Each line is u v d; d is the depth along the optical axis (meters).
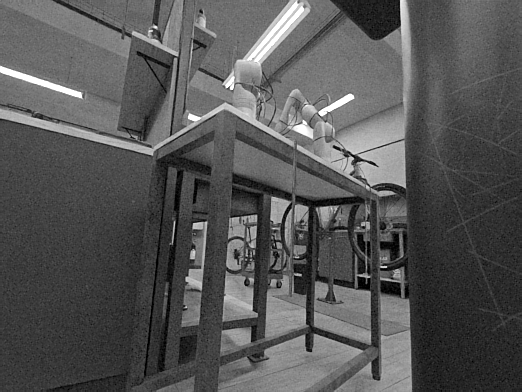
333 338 1.353
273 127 4.917
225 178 0.559
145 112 1.697
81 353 0.862
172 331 1.069
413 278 0.095
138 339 0.766
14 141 0.807
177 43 1.231
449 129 0.083
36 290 0.808
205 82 3.926
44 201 0.838
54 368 0.818
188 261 2.570
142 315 0.778
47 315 0.819
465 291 0.074
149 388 0.783
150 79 1.343
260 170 1.013
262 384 1.078
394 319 2.313
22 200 0.807
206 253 0.544
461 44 0.083
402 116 4.297
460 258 0.076
